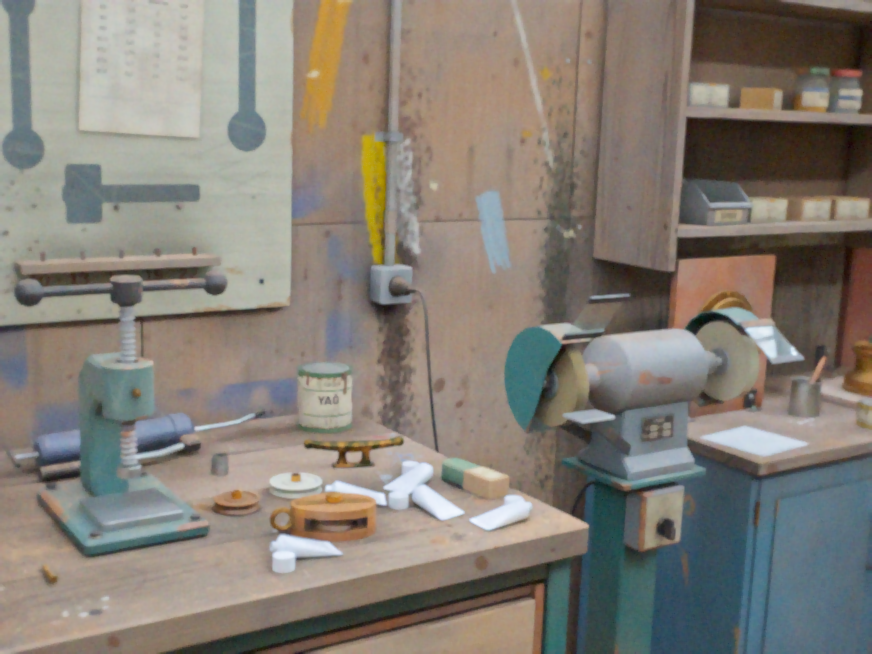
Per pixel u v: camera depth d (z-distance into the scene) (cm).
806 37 284.0
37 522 158.1
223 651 139.0
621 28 244.0
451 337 240.1
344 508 155.2
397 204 227.1
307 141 214.1
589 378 193.1
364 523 158.6
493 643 162.3
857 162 298.3
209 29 197.7
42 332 193.2
